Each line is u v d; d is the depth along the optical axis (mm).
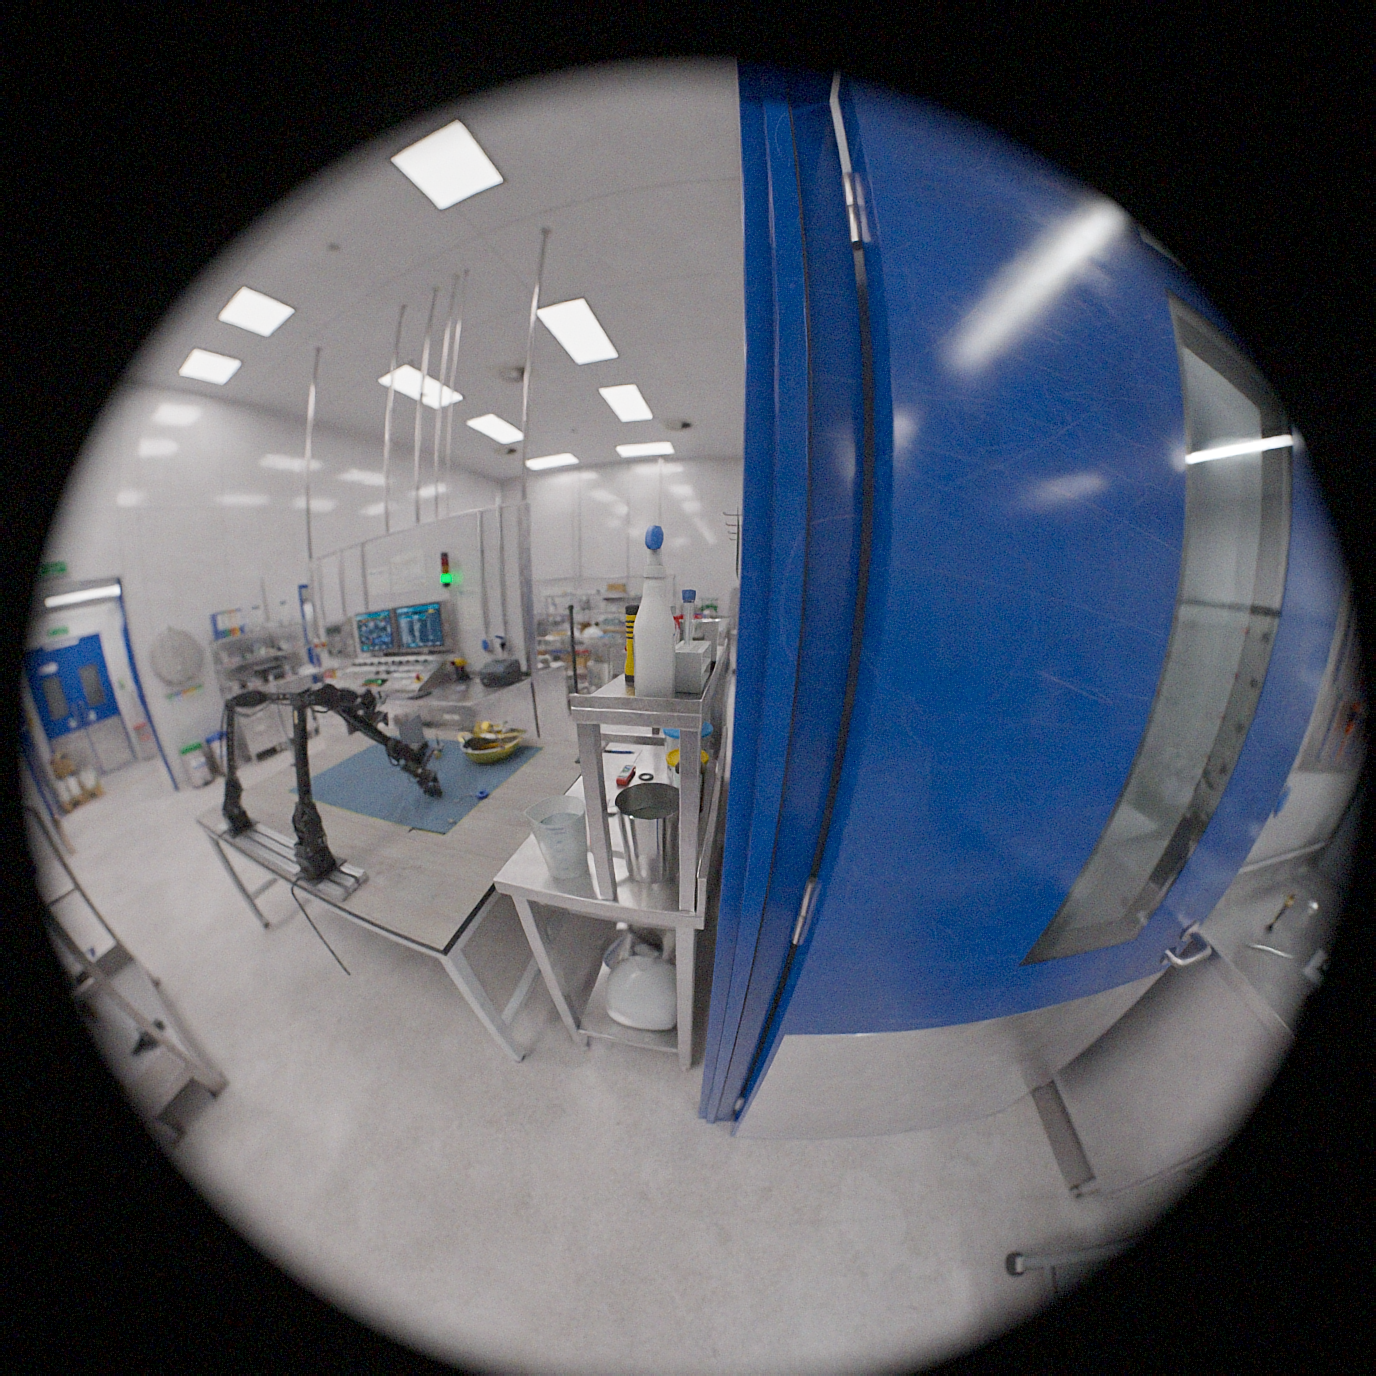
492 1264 331
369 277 1132
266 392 1752
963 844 299
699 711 505
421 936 689
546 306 2162
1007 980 370
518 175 736
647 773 1187
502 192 836
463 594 2421
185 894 1027
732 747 351
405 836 1034
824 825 503
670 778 1078
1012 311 126
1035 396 153
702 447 6265
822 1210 526
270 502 2582
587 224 1277
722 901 426
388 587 2469
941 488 200
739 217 1263
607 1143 731
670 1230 498
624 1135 761
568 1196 561
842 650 303
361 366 2174
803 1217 514
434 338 2201
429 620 2419
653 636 495
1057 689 234
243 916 1108
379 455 4053
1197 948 342
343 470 3516
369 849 941
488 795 1322
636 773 1193
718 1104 712
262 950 993
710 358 3300
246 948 958
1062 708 238
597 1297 306
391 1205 383
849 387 219
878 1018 419
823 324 198
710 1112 752
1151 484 147
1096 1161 313
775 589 280
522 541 2235
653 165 817
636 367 3480
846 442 239
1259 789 199
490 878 913
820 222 149
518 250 1406
